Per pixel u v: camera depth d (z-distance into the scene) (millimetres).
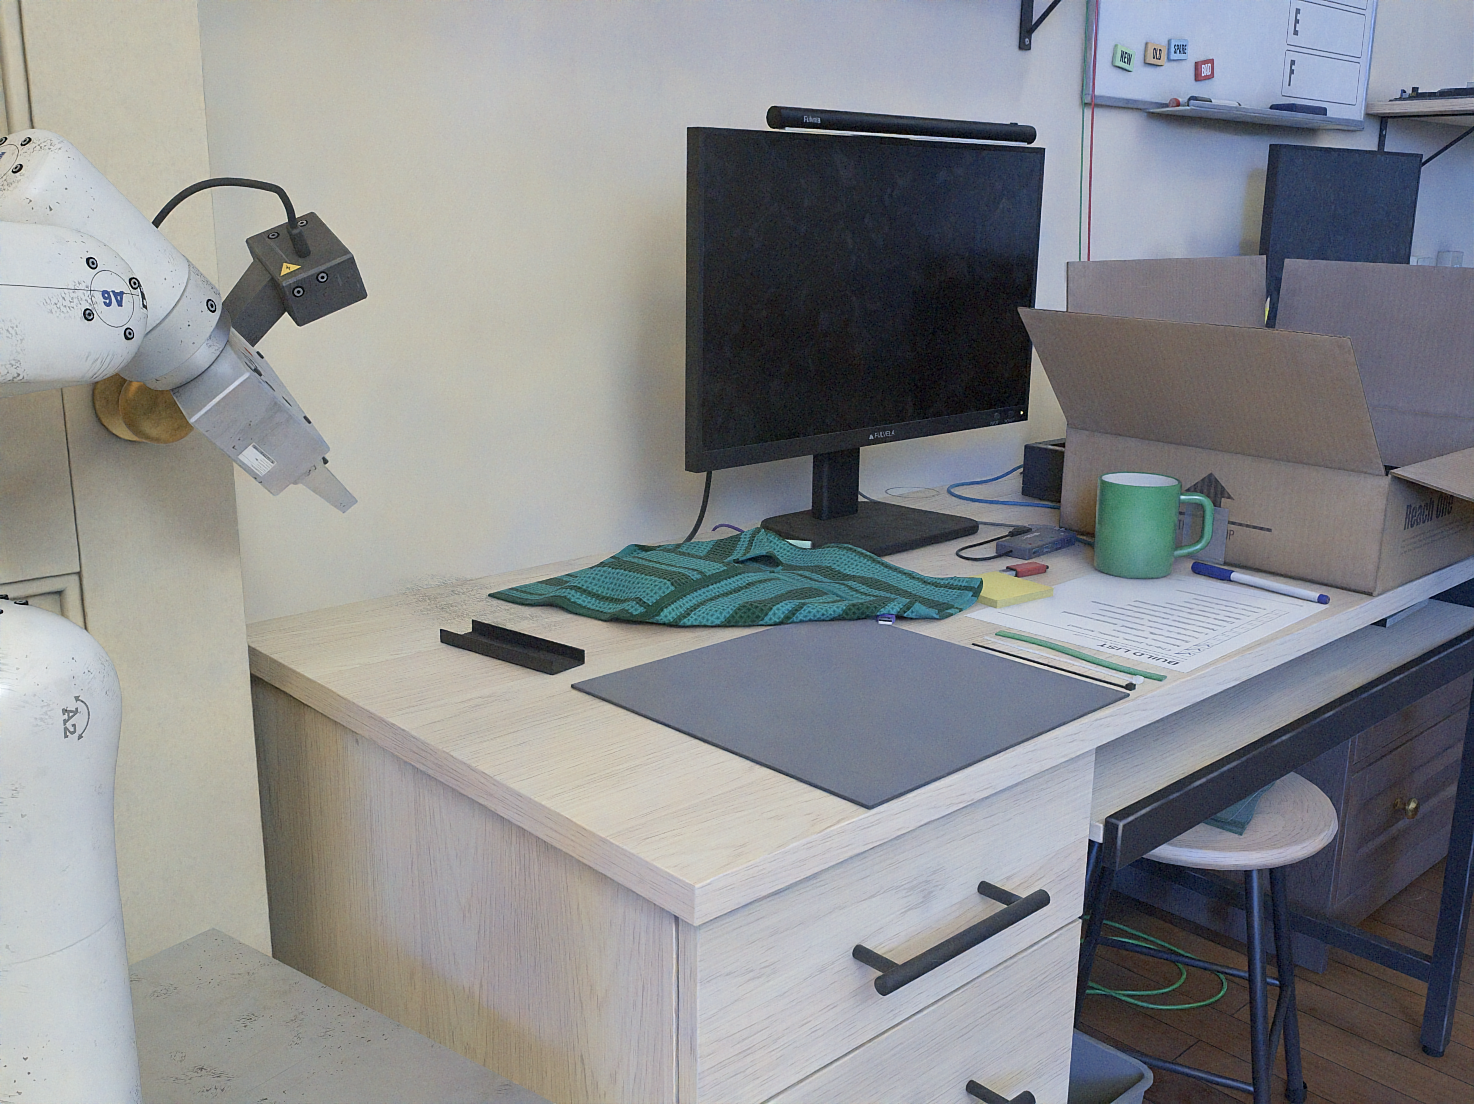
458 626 1203
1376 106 2615
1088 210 2004
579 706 1015
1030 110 1946
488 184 1379
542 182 1421
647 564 1279
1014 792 971
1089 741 1006
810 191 1376
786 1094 857
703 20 1524
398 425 1360
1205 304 1727
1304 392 1277
